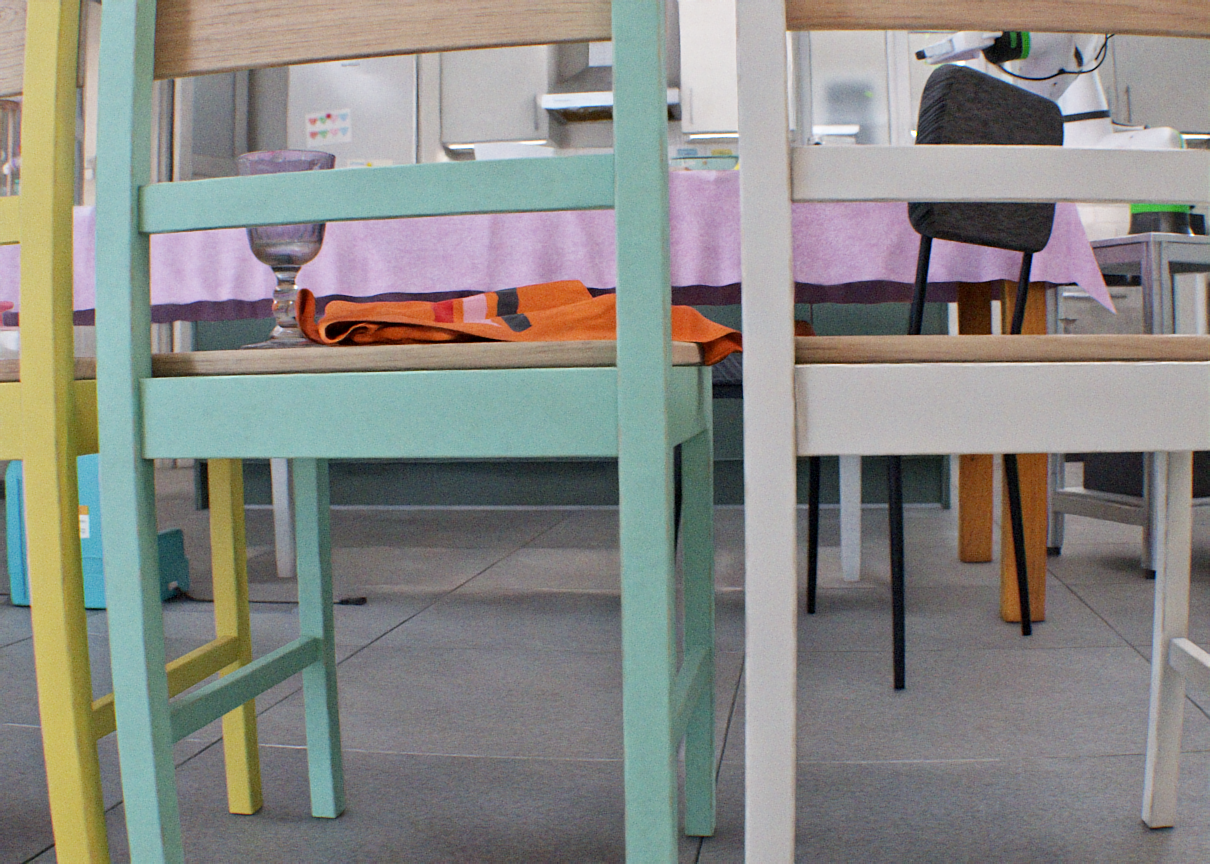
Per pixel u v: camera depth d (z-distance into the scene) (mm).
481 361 948
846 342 903
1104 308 5670
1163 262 2629
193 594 2718
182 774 1475
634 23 885
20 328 954
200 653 1240
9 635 2248
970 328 2960
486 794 1426
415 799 1407
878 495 4168
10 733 1612
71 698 966
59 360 959
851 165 870
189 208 947
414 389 928
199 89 6308
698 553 1268
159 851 972
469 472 4330
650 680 908
